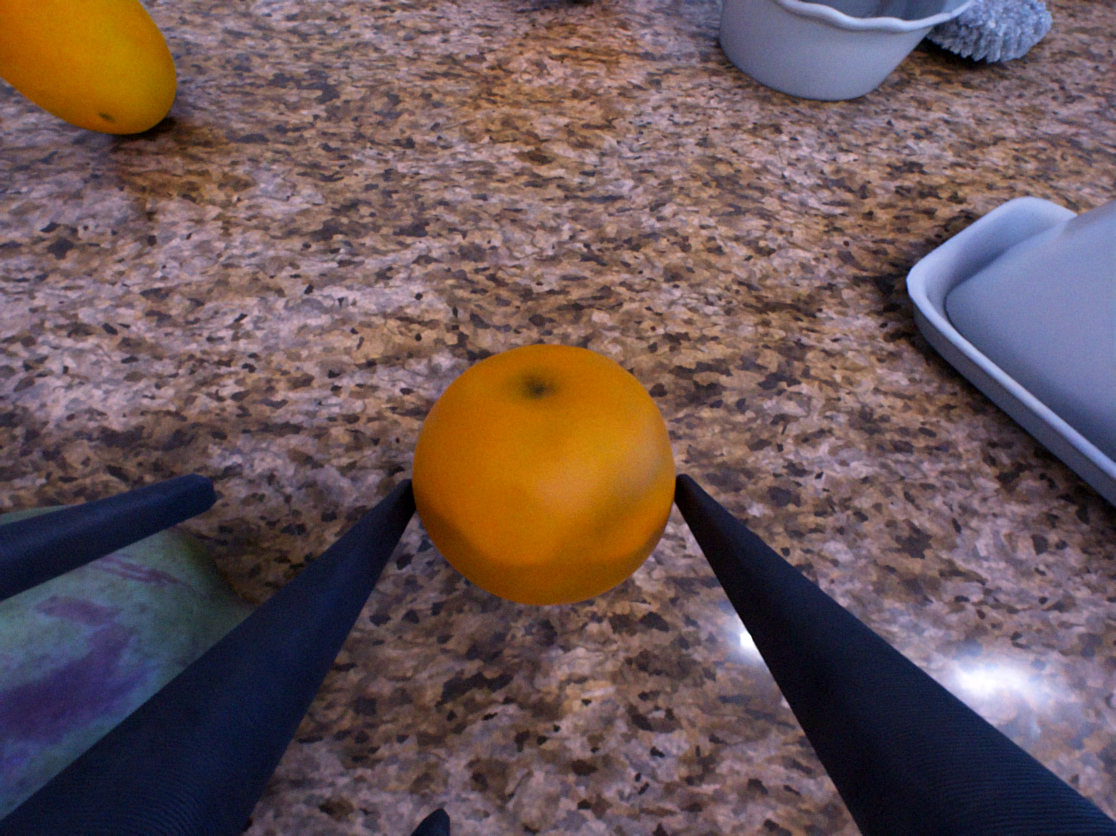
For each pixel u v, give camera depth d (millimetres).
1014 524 153
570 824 112
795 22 220
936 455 162
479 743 118
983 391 170
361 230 191
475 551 89
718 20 281
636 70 253
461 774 115
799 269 196
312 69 235
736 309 185
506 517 83
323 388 159
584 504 84
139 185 194
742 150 229
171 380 156
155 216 187
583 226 199
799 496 152
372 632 128
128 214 186
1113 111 265
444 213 198
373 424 154
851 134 240
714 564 88
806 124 241
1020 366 165
